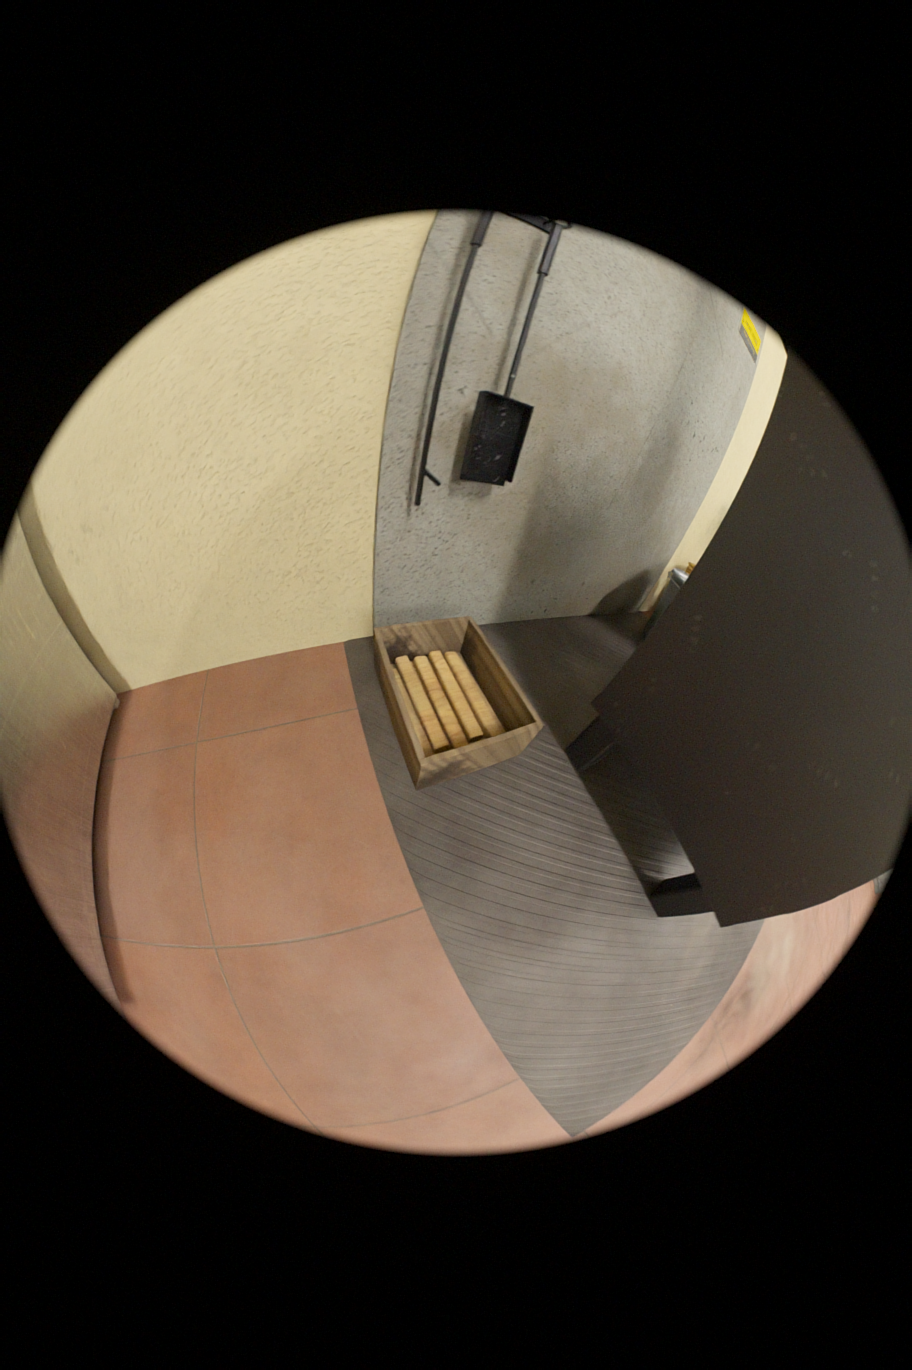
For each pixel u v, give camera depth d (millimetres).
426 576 457
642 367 211
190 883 190
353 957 203
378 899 256
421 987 192
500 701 428
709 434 335
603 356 200
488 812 351
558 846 332
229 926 178
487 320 150
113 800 194
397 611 491
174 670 354
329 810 313
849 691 70
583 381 240
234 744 330
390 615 491
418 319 136
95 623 197
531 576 553
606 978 203
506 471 317
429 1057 124
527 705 368
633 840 347
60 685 121
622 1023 147
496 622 626
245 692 389
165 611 279
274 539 307
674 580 601
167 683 351
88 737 170
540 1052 129
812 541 78
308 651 474
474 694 424
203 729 327
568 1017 166
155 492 161
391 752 381
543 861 316
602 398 267
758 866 135
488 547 457
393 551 395
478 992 193
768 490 97
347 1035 129
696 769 218
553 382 239
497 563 493
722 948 200
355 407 219
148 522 180
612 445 347
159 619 280
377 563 400
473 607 561
